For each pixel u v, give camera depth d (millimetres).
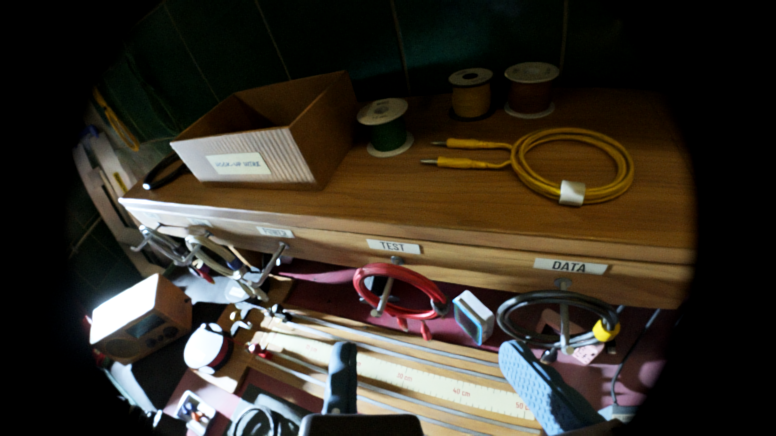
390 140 295
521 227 198
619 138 235
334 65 405
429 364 473
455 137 298
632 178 193
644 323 429
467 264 243
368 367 500
